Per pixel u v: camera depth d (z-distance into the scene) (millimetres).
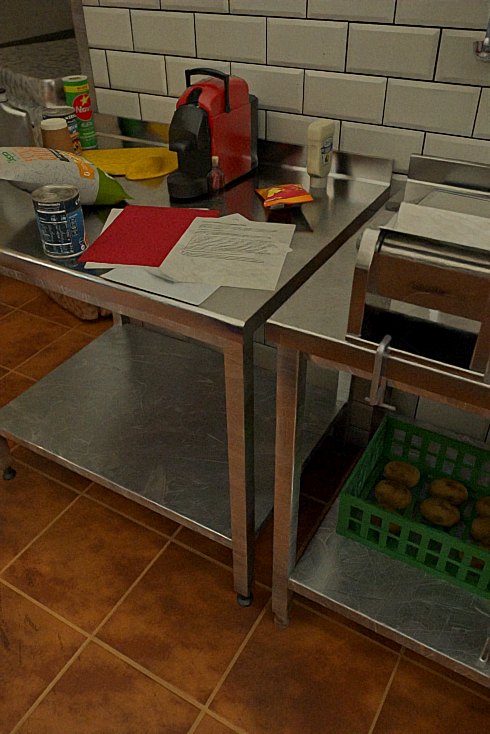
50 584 1602
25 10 2771
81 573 1628
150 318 1158
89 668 1423
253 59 1474
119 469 1608
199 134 1329
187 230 1248
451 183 1368
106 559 1661
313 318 950
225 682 1391
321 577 1354
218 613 1528
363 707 1341
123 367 1966
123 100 1735
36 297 2801
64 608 1546
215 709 1344
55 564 1651
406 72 1312
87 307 2531
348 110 1420
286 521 1238
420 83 1311
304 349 942
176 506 1504
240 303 1029
